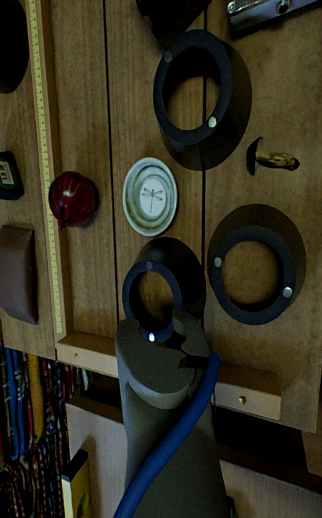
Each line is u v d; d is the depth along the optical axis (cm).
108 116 41.7
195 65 35.3
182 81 36.3
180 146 32.4
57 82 44.4
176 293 34.4
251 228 29.5
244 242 36.3
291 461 39.6
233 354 39.4
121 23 38.4
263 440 43.2
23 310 52.1
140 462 14.6
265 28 31.5
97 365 44.0
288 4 27.6
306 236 33.2
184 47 29.3
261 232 29.1
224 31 33.3
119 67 39.6
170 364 18.9
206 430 16.3
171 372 18.2
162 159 39.1
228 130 31.4
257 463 37.7
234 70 29.0
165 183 38.5
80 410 48.8
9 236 52.0
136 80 38.9
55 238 47.1
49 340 55.1
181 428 13.9
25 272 50.5
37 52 42.4
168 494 12.5
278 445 42.3
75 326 51.4
